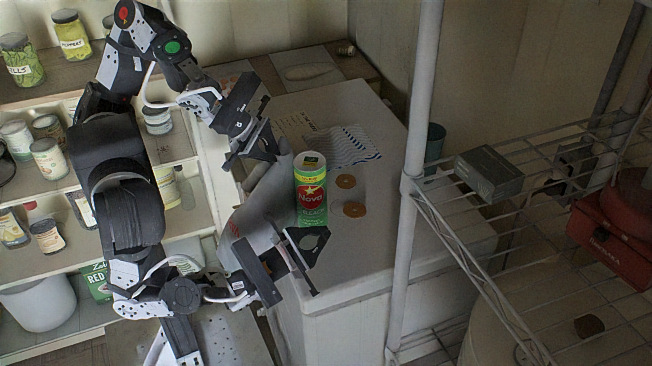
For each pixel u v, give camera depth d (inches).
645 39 30.24
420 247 42.77
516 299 32.43
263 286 33.49
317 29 72.65
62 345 77.62
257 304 82.82
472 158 26.36
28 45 52.43
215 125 33.85
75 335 75.71
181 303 35.49
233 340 56.60
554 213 41.92
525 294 32.65
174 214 74.05
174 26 37.99
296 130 55.63
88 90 39.45
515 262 49.09
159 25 36.21
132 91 40.11
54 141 59.68
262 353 55.76
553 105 38.84
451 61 50.60
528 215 45.27
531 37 39.18
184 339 50.66
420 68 23.12
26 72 52.65
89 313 77.73
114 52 38.45
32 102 52.50
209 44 68.33
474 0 44.64
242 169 52.04
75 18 55.59
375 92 67.52
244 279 35.36
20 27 58.99
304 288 39.97
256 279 33.52
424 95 23.96
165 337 50.24
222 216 71.42
